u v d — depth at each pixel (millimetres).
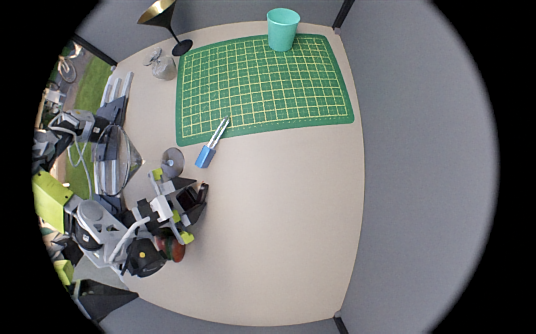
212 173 321
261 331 297
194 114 318
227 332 283
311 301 321
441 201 109
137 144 321
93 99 1095
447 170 102
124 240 123
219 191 321
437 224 109
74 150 1084
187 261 321
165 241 252
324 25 320
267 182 321
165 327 234
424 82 118
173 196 321
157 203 177
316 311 321
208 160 303
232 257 321
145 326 198
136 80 321
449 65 62
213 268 321
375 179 279
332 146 321
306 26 321
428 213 131
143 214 194
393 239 201
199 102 318
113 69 310
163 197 187
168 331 222
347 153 321
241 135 319
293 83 318
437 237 103
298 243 321
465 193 69
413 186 169
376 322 153
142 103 321
